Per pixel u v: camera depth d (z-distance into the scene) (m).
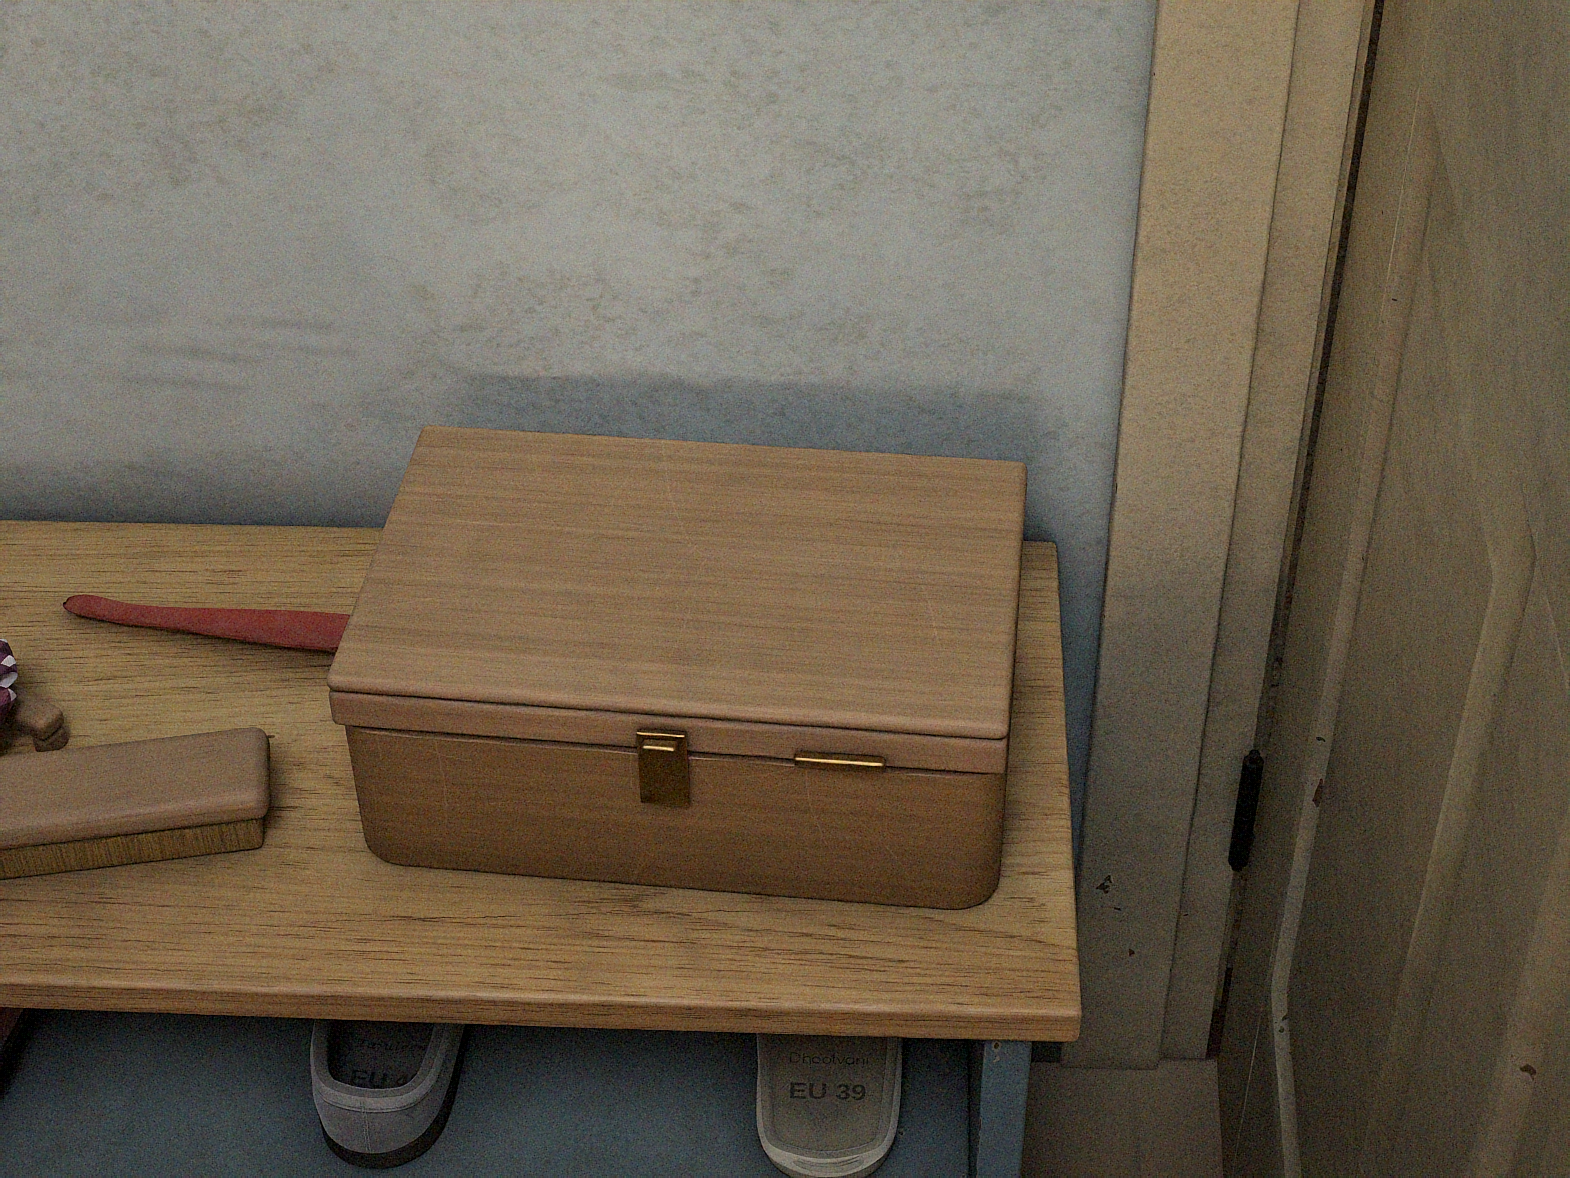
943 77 1.170
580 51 1.171
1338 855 1.168
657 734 1.072
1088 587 1.371
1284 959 1.363
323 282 1.264
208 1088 1.297
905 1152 1.261
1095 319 1.255
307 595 1.309
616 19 1.159
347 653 1.093
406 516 1.167
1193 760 1.436
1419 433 1.005
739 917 1.132
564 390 1.301
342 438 1.329
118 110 1.204
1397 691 1.030
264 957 1.116
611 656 1.090
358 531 1.349
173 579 1.320
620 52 1.170
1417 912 0.963
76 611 1.289
